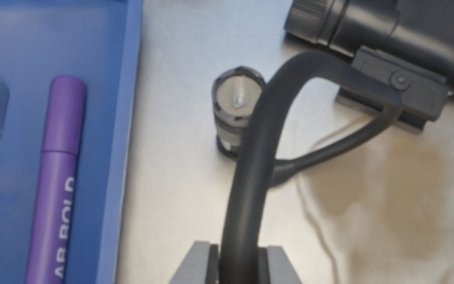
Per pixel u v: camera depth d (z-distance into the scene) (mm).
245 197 132
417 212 353
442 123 368
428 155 362
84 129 371
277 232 353
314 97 375
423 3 349
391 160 362
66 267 348
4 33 390
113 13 392
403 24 346
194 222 356
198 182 362
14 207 359
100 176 362
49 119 353
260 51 384
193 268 126
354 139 327
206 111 374
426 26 345
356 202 355
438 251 347
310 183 359
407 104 333
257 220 132
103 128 371
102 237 310
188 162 366
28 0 394
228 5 394
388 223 351
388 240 349
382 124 304
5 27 392
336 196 357
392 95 258
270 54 384
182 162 366
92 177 362
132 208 359
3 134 371
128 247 353
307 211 355
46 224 335
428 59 344
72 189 349
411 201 355
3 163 366
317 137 368
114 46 386
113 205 315
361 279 343
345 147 332
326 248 349
